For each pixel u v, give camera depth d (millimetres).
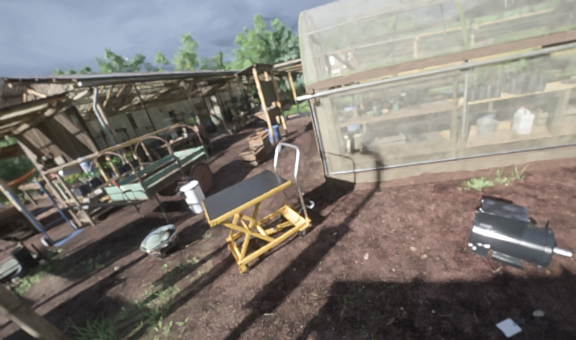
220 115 13261
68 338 1194
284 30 35306
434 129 3556
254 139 4710
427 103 2312
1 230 3285
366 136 4120
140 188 2403
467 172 2034
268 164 3997
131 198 2557
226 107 13832
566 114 1924
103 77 4147
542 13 4633
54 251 2643
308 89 2028
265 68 5310
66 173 5118
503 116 3300
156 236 2152
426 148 2290
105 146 6339
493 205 1167
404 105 2480
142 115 7798
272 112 5193
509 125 2277
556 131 1773
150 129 8081
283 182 1656
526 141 2343
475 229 1210
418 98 2310
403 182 2246
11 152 7170
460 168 2059
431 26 3506
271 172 1917
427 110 2019
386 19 47041
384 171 2291
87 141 4893
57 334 1141
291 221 1992
